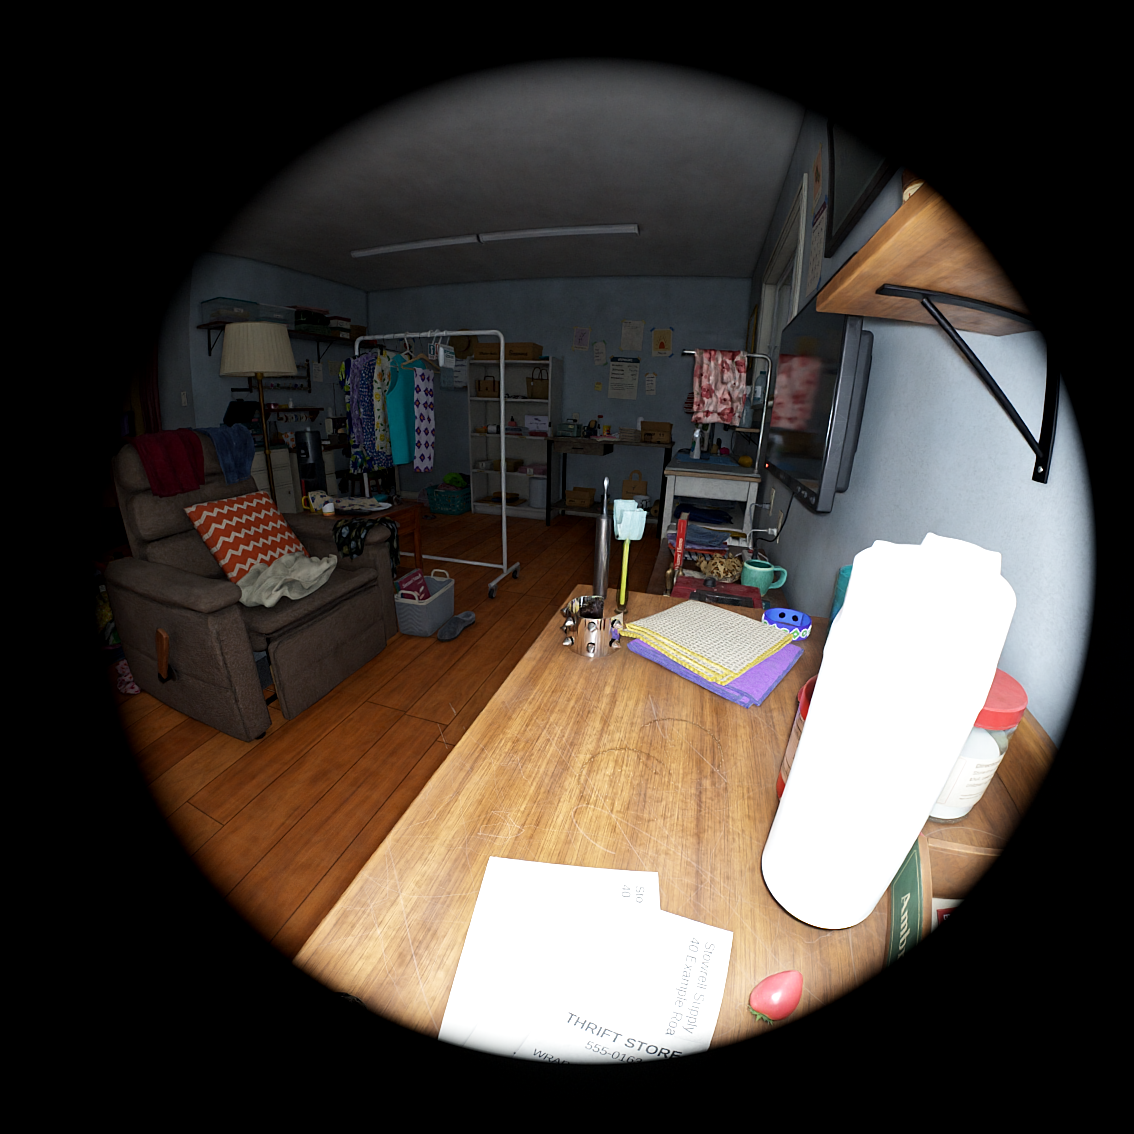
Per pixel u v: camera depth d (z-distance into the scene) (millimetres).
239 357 1812
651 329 4166
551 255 3573
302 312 3650
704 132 1708
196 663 1202
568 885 242
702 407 2041
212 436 1537
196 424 3118
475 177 2231
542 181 2287
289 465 3631
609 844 272
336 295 4295
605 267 3844
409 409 2588
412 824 276
